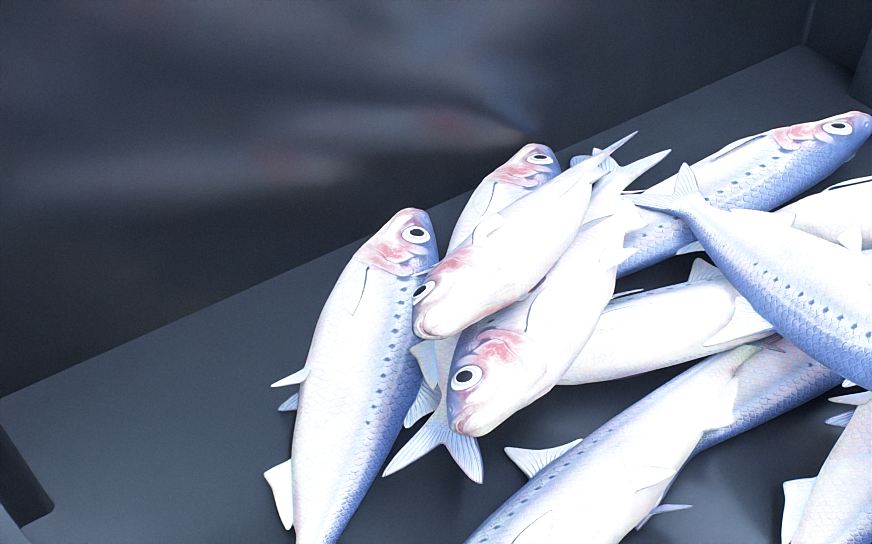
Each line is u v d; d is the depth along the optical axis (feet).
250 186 2.092
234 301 2.229
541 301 1.881
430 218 2.352
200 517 1.940
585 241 2.037
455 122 2.255
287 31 1.927
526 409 2.058
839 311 1.779
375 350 2.026
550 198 1.980
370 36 2.021
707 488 1.951
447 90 2.193
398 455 1.867
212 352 2.154
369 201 2.269
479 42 2.159
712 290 2.001
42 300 2.013
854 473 1.857
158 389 2.105
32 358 2.081
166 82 1.869
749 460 1.982
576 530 1.778
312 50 1.977
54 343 2.086
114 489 1.977
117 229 2.000
